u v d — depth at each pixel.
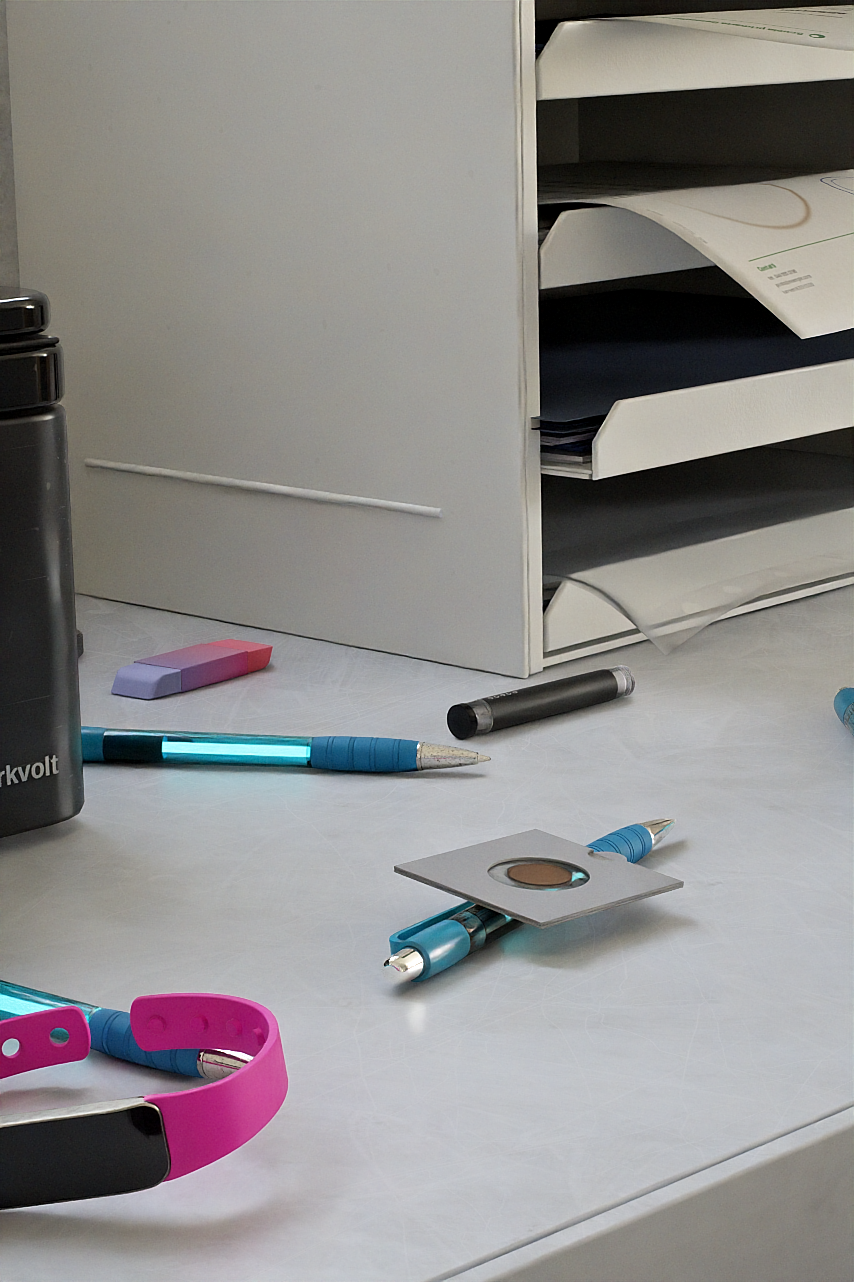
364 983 0.693
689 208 0.982
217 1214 0.566
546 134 1.325
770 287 0.956
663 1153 0.590
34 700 0.797
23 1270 0.543
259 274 1.037
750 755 0.884
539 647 0.987
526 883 0.728
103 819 0.832
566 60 0.958
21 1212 0.569
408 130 0.977
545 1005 0.676
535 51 0.976
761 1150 0.592
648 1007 0.673
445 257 0.975
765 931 0.724
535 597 0.982
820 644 1.026
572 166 1.288
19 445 0.782
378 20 0.978
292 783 0.865
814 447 1.281
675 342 1.147
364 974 0.699
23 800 0.799
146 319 1.081
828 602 1.092
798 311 0.954
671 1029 0.659
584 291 1.354
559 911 0.709
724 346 1.134
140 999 0.630
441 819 0.825
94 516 1.120
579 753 0.891
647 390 1.024
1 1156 0.563
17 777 0.797
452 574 0.998
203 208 1.050
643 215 0.964
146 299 1.079
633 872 0.740
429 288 0.983
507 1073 0.635
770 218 0.996
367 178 0.993
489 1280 0.537
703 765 0.875
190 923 0.740
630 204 0.975
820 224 1.008
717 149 1.289
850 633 1.041
